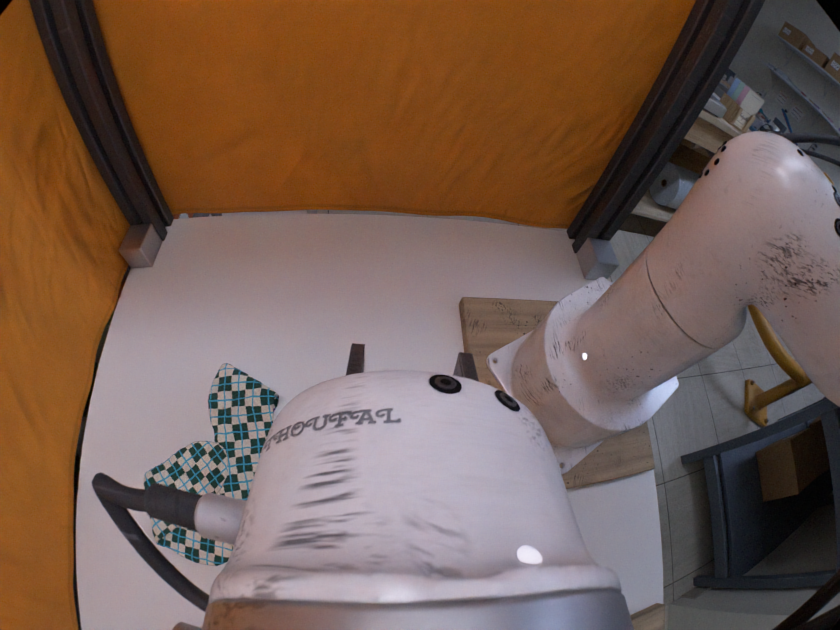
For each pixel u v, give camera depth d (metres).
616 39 0.212
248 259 0.366
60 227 0.211
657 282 0.162
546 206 0.411
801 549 0.658
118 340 0.299
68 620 0.139
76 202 0.231
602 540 0.269
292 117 0.294
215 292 0.341
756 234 0.099
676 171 1.460
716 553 0.858
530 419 0.080
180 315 0.324
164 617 0.186
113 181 0.268
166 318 0.320
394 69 0.259
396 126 0.314
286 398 0.302
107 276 0.300
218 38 0.205
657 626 0.209
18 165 0.141
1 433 0.139
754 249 0.103
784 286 0.097
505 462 0.062
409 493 0.053
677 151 1.942
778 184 0.085
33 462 0.171
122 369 0.286
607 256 0.389
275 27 0.209
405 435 0.063
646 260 0.177
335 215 0.409
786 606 0.408
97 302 0.283
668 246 0.153
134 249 0.314
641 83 0.249
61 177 0.201
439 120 0.308
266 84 0.257
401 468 0.057
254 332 0.327
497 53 0.244
